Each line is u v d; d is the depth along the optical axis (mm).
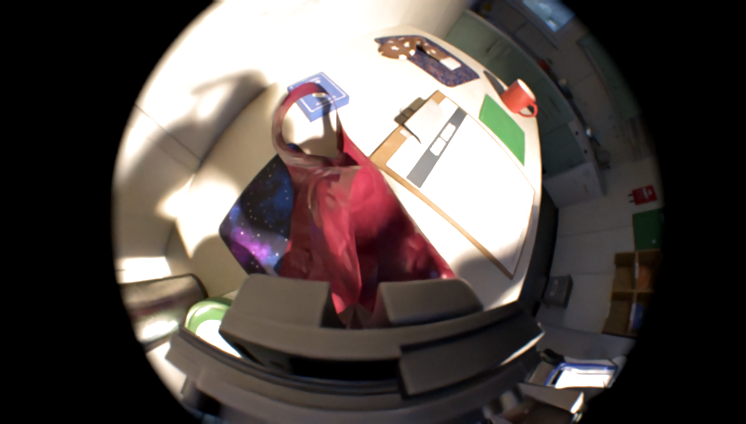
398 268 174
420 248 181
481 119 303
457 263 237
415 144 241
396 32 312
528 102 293
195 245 139
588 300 637
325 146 213
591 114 611
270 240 179
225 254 157
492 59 768
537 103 839
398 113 249
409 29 337
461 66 338
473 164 265
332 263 132
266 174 187
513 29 542
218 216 160
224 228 161
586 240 941
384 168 224
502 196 275
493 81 382
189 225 138
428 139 248
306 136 208
